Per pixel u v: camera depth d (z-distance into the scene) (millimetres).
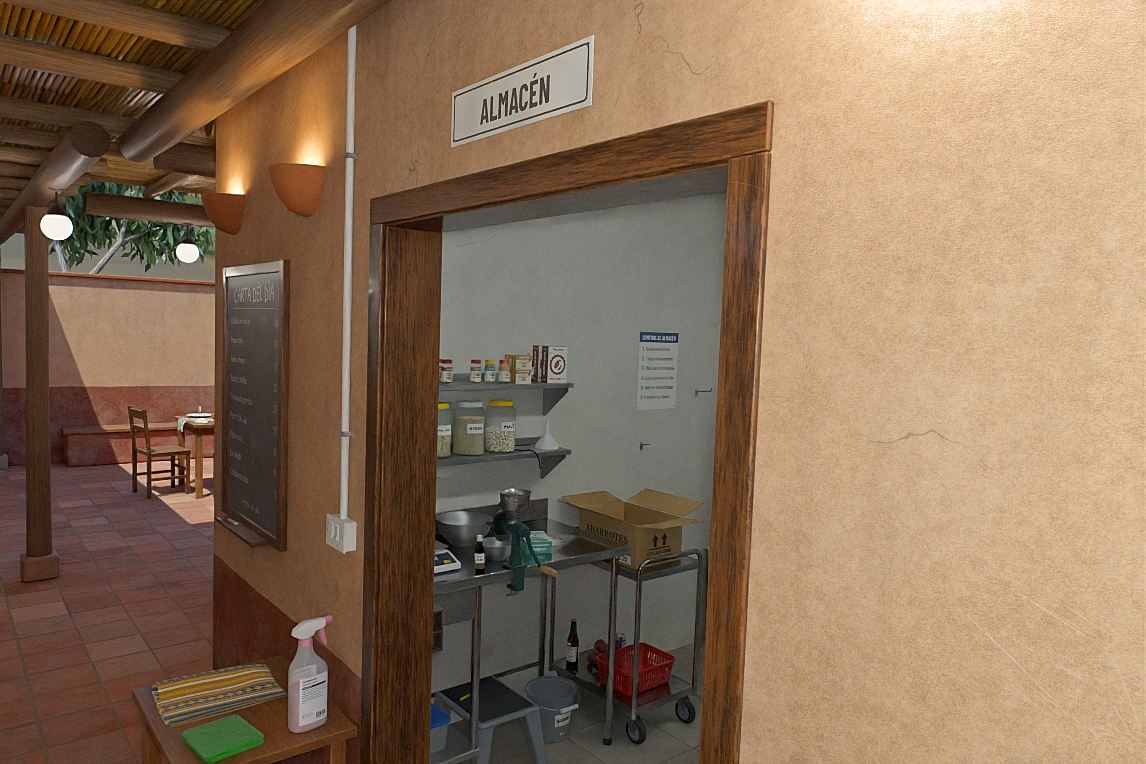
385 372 1857
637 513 3891
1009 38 774
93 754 3235
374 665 1904
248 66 2154
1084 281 726
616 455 4126
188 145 3718
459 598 2872
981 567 802
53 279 9286
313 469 2211
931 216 837
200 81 2431
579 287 3880
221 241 2875
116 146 4172
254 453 2568
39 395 5236
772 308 996
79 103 3502
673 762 3335
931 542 842
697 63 1087
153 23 2339
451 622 2858
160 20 2350
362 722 1950
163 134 2975
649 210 4143
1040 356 756
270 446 2445
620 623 4240
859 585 908
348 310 1976
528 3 1390
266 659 2354
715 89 1063
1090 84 720
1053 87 744
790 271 975
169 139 3022
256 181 2558
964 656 817
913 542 857
